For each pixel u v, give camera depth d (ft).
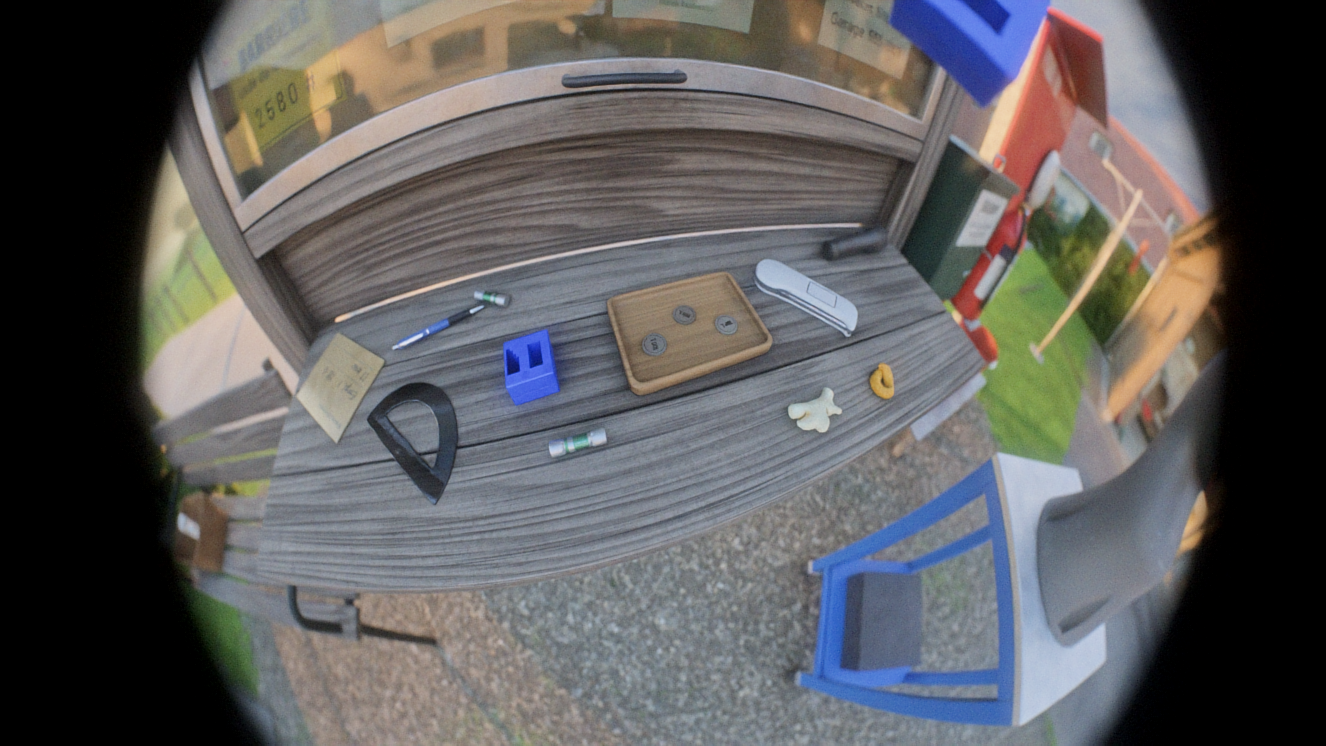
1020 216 2.187
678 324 1.193
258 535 0.957
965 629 2.459
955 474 3.954
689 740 2.022
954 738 1.524
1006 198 1.576
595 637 2.610
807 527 3.518
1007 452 4.192
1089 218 7.916
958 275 2.088
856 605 2.198
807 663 2.533
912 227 1.988
